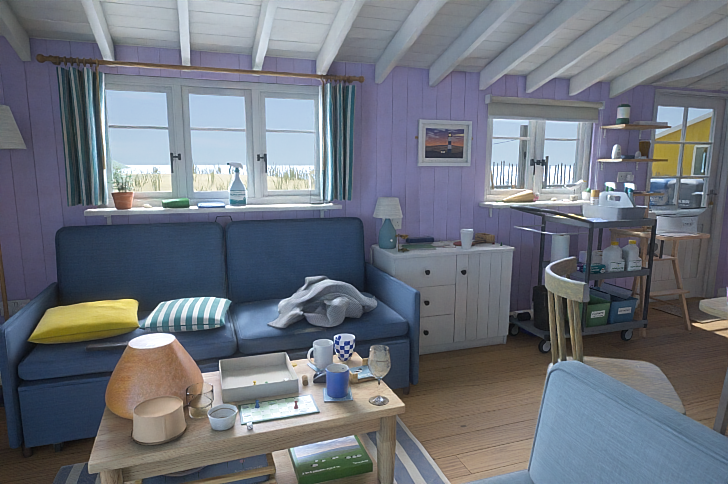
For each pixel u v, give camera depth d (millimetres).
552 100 3605
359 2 2300
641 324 3395
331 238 3072
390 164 3318
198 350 2197
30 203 2659
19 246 2673
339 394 1646
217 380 1795
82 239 2626
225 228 2923
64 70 2486
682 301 3698
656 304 4386
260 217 3083
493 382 2801
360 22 2681
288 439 1526
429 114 3356
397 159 3329
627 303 3391
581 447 886
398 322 2528
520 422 2367
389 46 2933
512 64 3099
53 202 2694
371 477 1706
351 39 2850
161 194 2914
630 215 3266
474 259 3193
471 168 3530
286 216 3137
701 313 4116
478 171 3554
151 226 2758
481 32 2700
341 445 1836
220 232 2885
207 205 2862
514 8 2468
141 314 2586
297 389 1700
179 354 1615
